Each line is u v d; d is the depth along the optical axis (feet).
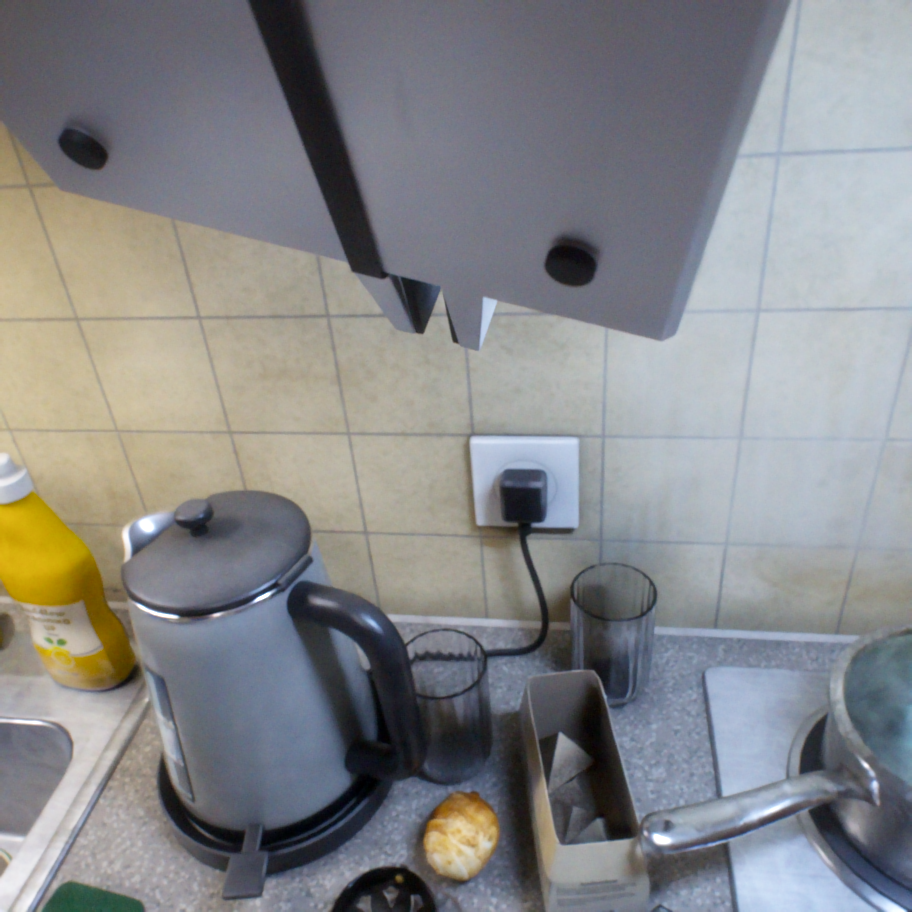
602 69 0.221
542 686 1.927
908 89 1.505
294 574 1.577
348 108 0.271
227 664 1.576
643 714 2.105
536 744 1.749
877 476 1.964
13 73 0.317
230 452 2.197
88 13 0.269
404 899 1.726
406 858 1.826
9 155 1.817
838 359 1.814
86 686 2.282
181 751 1.722
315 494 2.238
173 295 1.956
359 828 1.880
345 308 1.912
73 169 0.374
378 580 2.385
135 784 2.042
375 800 1.905
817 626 2.251
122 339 2.045
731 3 0.191
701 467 2.018
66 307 2.016
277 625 1.594
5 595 2.654
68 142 0.340
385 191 0.309
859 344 1.788
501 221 0.302
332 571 2.391
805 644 2.262
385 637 1.537
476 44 0.228
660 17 0.201
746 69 0.207
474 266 0.338
